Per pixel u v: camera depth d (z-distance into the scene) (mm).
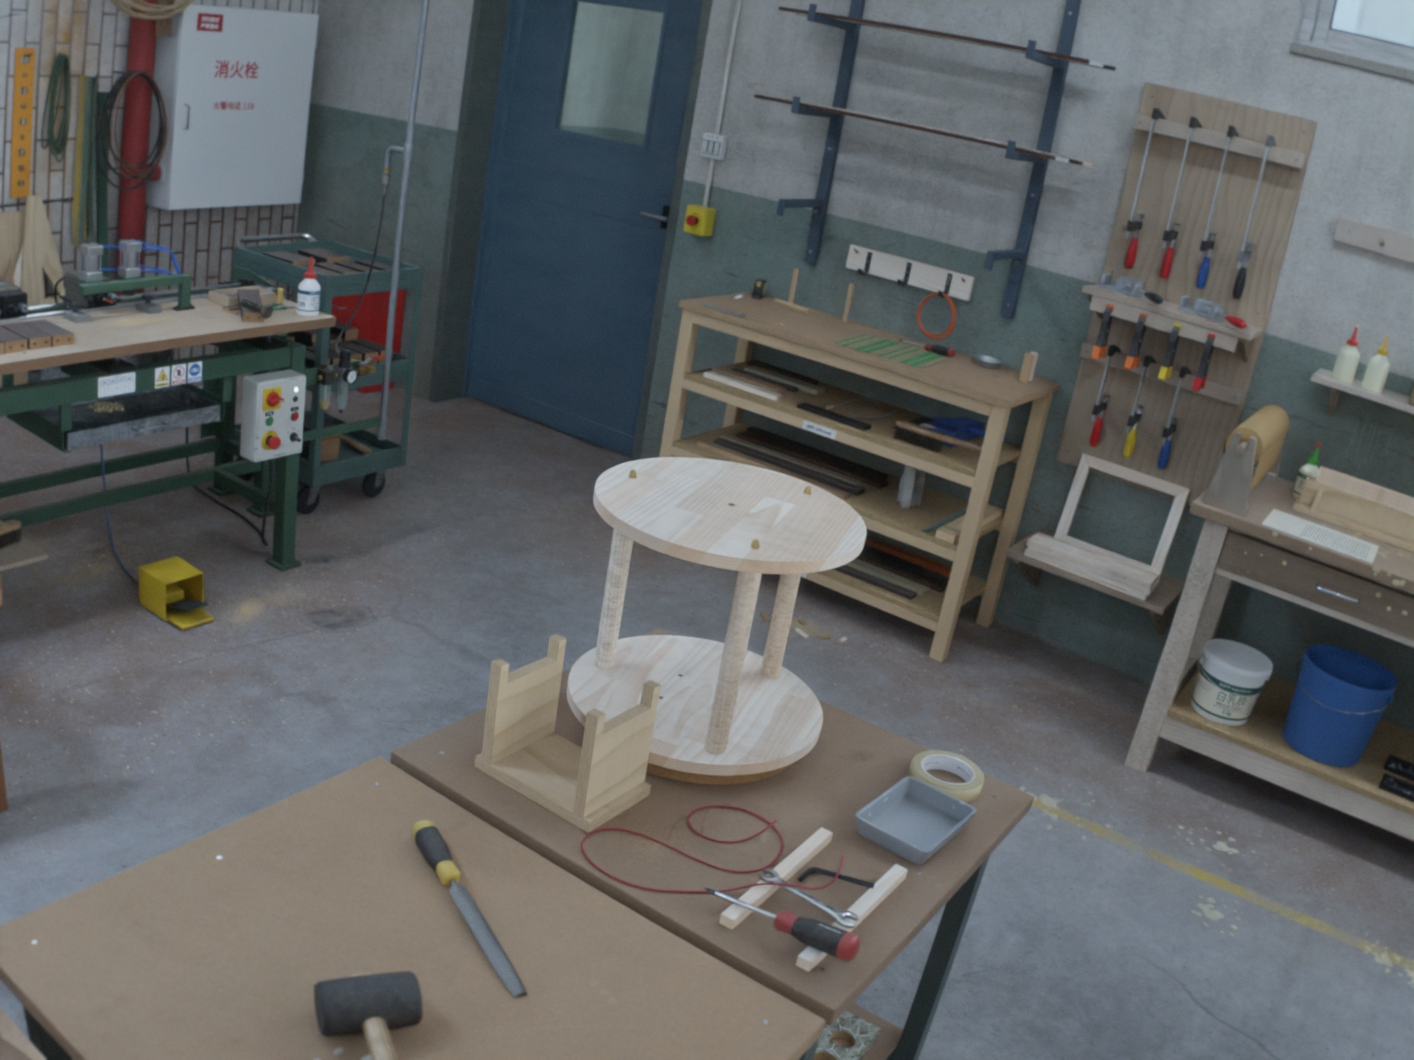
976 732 3498
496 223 5386
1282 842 3146
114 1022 1128
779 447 4374
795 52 4187
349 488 4457
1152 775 3403
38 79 4493
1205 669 3311
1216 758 3283
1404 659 3456
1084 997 2472
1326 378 3277
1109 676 3979
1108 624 3999
